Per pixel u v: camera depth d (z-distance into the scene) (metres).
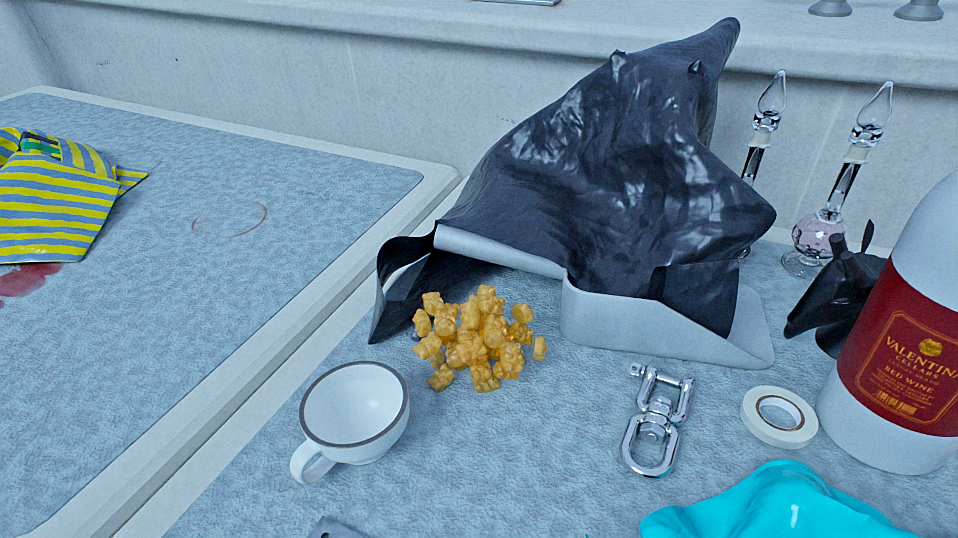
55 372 0.443
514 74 0.718
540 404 0.399
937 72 0.509
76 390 0.427
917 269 0.281
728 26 0.486
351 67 0.826
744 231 0.420
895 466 0.340
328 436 0.369
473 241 0.458
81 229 0.588
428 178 0.677
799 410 0.376
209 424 0.405
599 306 0.409
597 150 0.493
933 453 0.326
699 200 0.430
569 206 0.489
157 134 0.807
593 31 0.616
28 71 1.208
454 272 0.507
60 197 0.608
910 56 0.511
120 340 0.469
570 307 0.422
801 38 0.543
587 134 0.512
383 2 0.733
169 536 0.333
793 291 0.485
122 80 1.085
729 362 0.414
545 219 0.458
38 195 0.601
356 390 0.390
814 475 0.311
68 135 0.814
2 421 0.407
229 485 0.358
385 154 0.733
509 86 0.731
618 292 0.435
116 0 0.917
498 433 0.381
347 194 0.650
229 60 0.927
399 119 0.844
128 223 0.616
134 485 0.365
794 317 0.410
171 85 1.030
